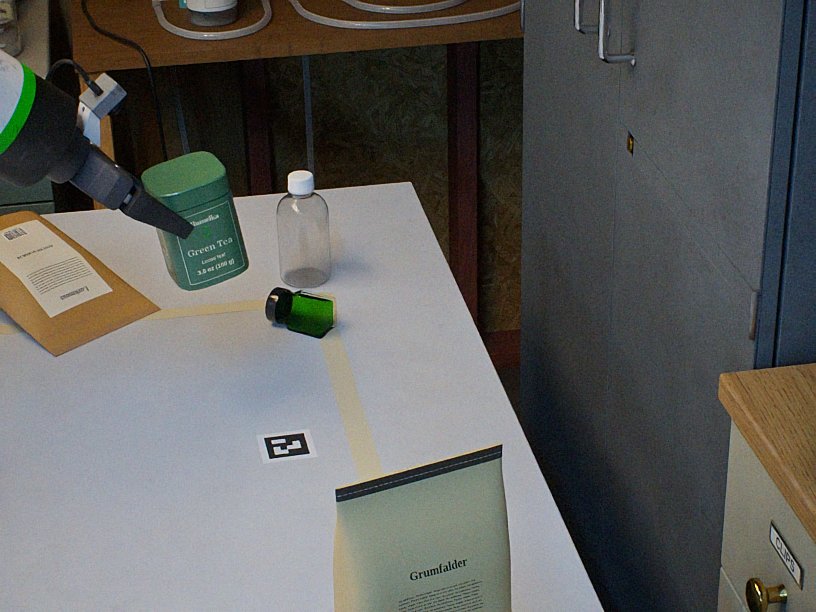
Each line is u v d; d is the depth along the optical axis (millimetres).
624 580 2203
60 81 3122
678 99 1797
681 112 1792
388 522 1327
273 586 1578
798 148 1561
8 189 2591
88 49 2570
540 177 2430
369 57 3205
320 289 2092
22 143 1612
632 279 2030
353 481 1725
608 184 2091
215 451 1779
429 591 1345
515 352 3442
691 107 1759
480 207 3384
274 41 2586
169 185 1748
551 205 2383
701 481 1850
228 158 3245
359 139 3275
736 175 1650
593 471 2303
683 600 1959
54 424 1832
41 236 2082
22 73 1612
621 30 1976
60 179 1681
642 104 1923
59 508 1695
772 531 1548
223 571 1599
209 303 2066
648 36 1877
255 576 1592
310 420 1828
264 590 1573
